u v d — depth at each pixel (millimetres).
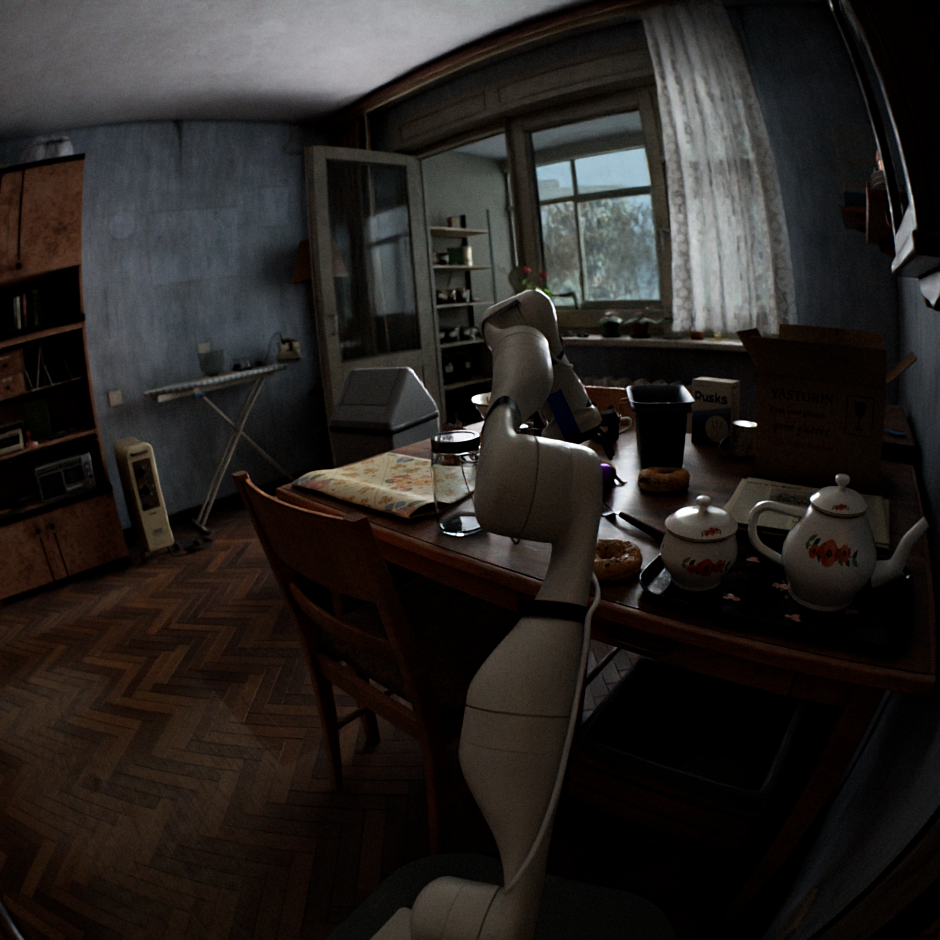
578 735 986
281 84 2483
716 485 904
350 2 1691
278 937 639
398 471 1153
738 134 1674
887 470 841
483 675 400
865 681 364
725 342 2084
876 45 183
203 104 2465
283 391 3512
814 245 1738
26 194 1701
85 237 2331
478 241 4691
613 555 669
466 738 381
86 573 2287
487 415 528
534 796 342
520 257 2965
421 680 768
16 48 957
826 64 1340
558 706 373
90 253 2379
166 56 1725
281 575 967
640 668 1184
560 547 459
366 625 1076
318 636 1043
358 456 2306
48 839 696
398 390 2230
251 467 3399
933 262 246
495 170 4740
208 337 3059
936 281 281
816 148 1569
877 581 442
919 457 907
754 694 1003
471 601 1146
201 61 1912
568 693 384
